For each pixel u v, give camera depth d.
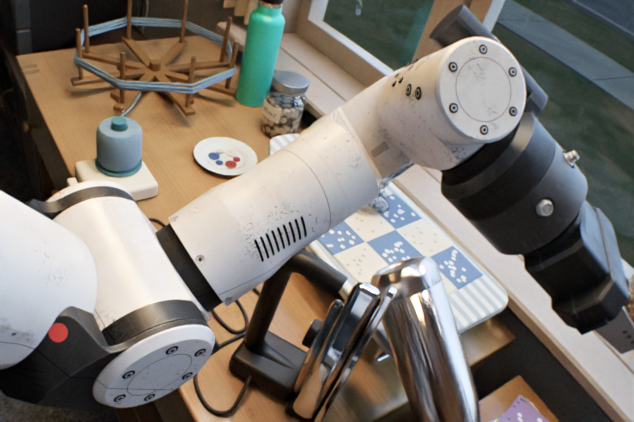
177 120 1.046
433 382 0.547
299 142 0.338
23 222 0.243
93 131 0.979
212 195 0.335
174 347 0.278
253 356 0.644
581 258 0.340
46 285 0.243
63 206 0.316
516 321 0.842
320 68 1.173
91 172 0.845
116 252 0.297
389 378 0.686
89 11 1.567
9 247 0.222
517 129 0.331
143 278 0.290
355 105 0.385
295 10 1.258
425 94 0.306
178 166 0.939
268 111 1.010
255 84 1.083
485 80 0.294
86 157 0.920
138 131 0.818
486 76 0.293
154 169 0.923
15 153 2.152
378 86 0.385
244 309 0.727
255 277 0.335
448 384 0.543
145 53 1.151
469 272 0.739
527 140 0.323
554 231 0.337
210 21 1.482
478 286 0.723
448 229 0.826
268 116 1.016
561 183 0.329
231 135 1.035
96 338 0.259
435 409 0.551
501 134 0.300
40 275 0.239
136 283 0.286
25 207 0.257
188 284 0.325
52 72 1.120
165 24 1.185
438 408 0.549
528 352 0.832
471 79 0.293
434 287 0.545
